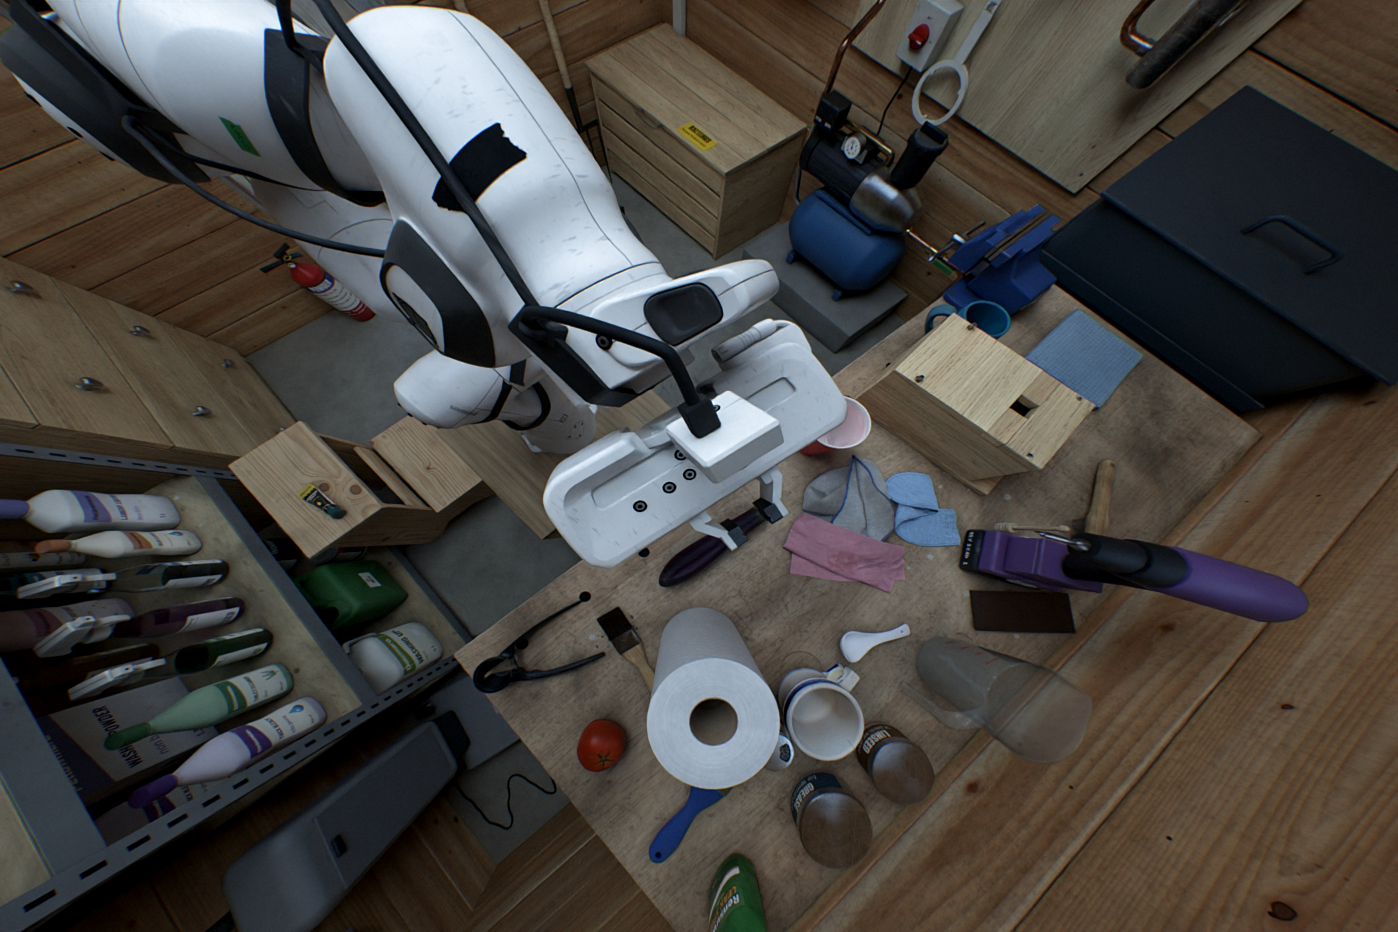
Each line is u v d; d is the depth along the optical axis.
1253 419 0.729
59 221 1.021
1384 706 0.333
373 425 1.530
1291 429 0.652
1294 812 0.316
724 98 1.406
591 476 0.191
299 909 0.649
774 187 1.582
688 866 0.498
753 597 0.582
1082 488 0.640
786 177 1.577
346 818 0.769
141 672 0.663
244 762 0.673
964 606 0.588
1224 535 0.566
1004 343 0.705
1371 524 0.456
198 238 1.217
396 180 0.149
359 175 0.272
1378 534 0.443
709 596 0.581
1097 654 0.536
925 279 1.503
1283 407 0.706
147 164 0.304
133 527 0.849
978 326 0.650
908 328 0.706
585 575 0.583
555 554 1.428
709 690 0.344
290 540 1.297
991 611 0.580
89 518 0.778
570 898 0.827
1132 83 0.761
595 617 0.569
